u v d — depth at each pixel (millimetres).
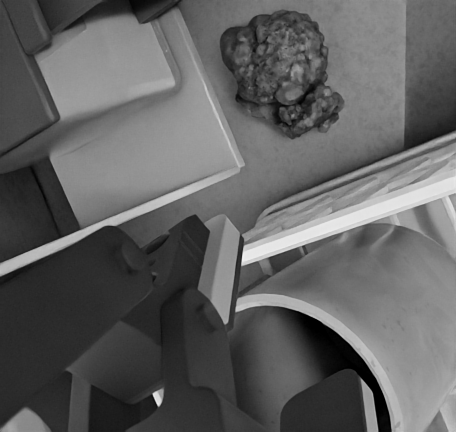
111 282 103
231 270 144
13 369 78
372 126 329
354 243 284
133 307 104
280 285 248
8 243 438
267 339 303
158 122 390
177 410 103
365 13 316
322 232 220
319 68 322
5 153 325
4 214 441
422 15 303
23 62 298
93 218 440
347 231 310
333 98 323
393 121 323
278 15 324
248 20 349
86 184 435
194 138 380
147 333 114
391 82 318
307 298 236
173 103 381
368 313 238
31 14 288
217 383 113
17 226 446
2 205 442
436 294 269
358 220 212
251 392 290
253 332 293
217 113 368
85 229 286
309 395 179
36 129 305
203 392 102
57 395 312
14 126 312
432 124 313
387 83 319
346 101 333
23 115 307
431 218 321
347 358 333
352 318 232
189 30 370
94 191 433
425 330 252
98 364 116
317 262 267
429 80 309
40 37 288
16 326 82
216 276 137
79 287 96
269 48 320
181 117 381
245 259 239
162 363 112
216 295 132
